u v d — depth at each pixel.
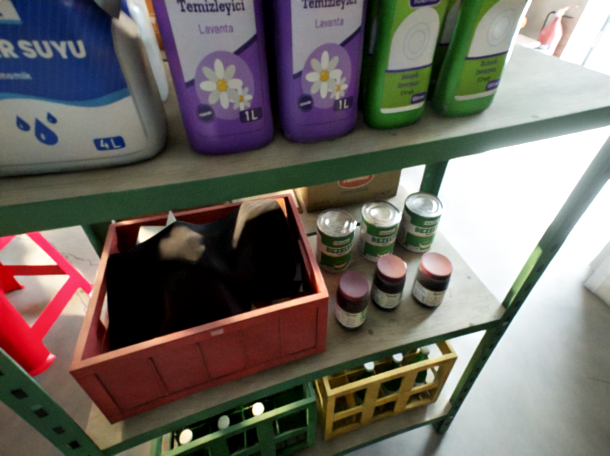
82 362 0.504
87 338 0.531
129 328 0.674
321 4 0.321
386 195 1.059
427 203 0.860
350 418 1.031
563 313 1.461
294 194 1.075
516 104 0.472
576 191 0.593
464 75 0.417
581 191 0.586
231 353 0.598
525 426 1.156
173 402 0.630
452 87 0.427
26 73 0.295
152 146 0.363
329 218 0.816
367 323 0.742
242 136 0.373
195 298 0.635
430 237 0.865
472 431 1.136
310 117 0.382
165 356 0.547
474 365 0.872
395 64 0.381
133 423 0.609
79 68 0.301
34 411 0.475
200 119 0.352
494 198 2.010
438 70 0.465
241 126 0.366
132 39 0.329
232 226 0.697
